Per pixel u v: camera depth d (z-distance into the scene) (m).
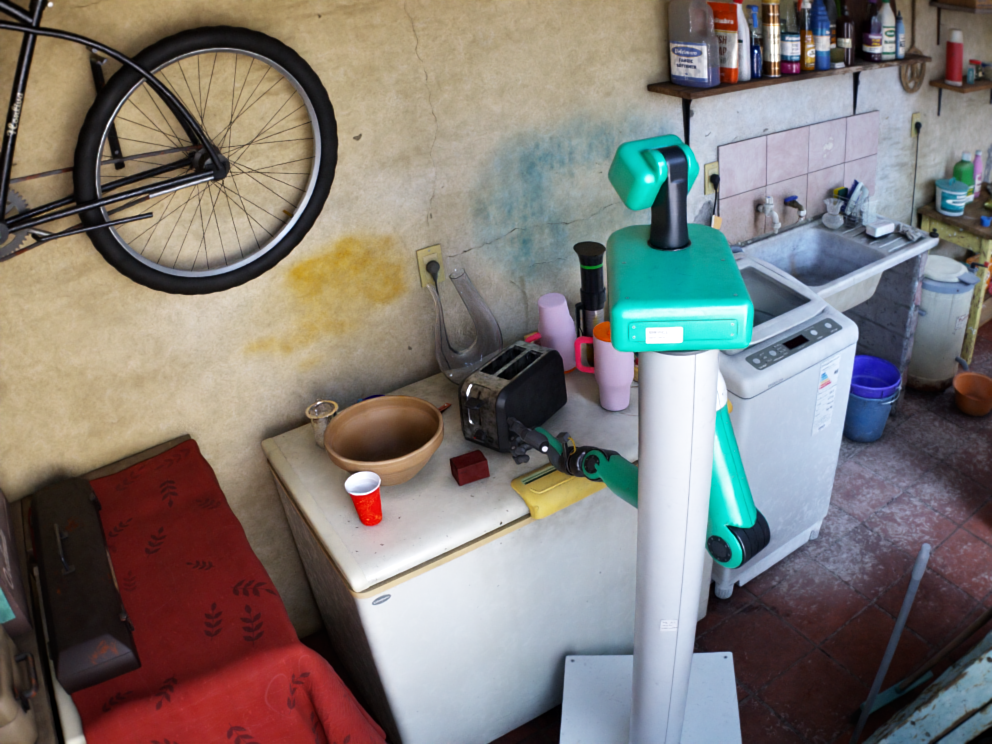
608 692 2.012
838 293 2.698
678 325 1.078
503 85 2.194
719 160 2.720
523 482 1.867
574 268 2.603
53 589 1.496
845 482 3.029
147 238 1.874
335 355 2.293
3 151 1.436
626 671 2.064
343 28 1.896
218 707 1.380
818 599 2.538
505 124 2.252
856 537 2.757
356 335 2.300
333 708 1.478
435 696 1.970
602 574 2.097
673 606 1.374
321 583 2.130
